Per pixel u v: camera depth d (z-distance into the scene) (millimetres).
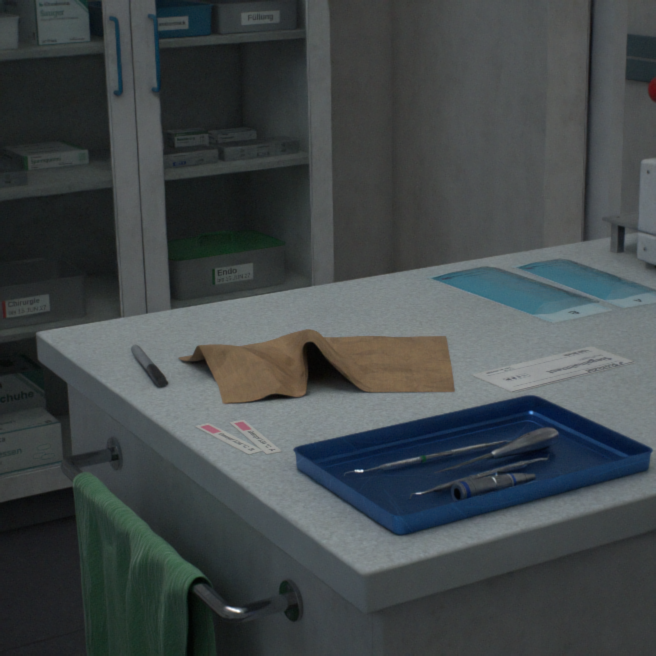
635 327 1828
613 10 3507
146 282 3403
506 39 3647
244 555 1470
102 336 1832
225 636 1547
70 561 3291
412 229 4164
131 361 1734
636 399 1576
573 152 3627
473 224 3898
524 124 3638
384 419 1531
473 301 1954
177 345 1791
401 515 1249
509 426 1502
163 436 1529
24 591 3155
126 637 1594
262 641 1465
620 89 3569
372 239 4235
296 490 1356
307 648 1377
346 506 1319
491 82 3729
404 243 4213
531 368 1679
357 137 4128
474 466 1401
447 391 1609
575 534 1298
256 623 1471
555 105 3565
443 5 3859
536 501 1322
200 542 1567
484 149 3801
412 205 4144
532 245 3687
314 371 1686
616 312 1893
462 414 1495
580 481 1344
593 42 3588
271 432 1501
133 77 3274
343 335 1818
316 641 1358
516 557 1270
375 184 4195
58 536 3419
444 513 1273
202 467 1451
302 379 1643
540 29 3525
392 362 1707
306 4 3440
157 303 3430
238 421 1530
